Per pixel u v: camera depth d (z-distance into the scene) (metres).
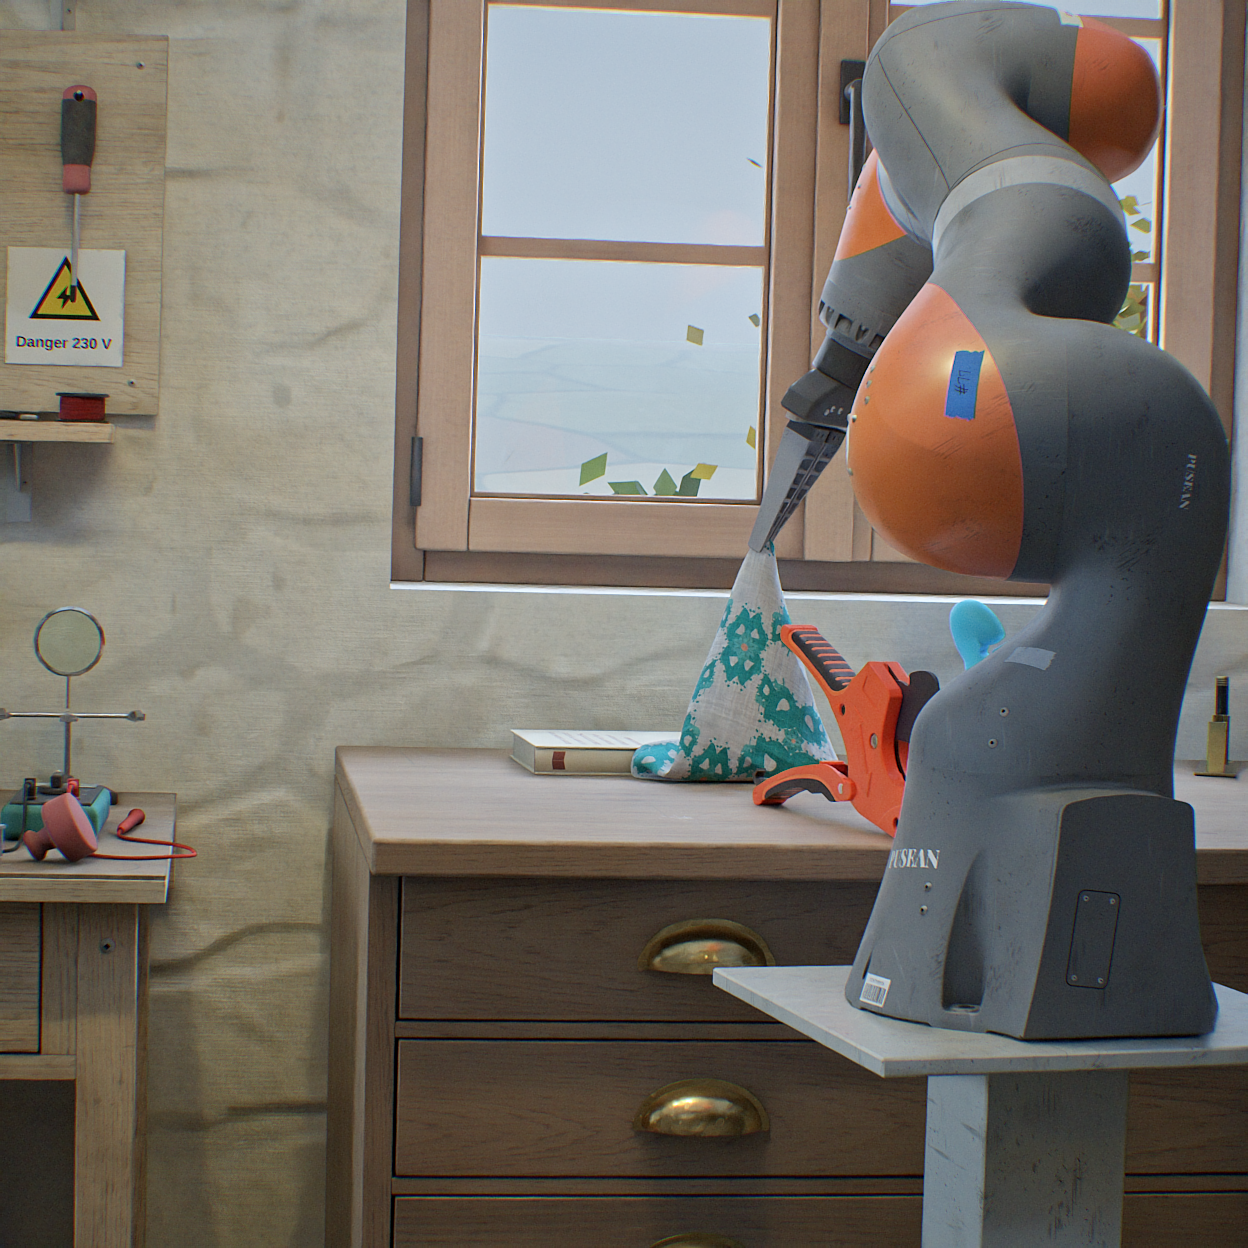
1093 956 1.888
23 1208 2.986
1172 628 1.953
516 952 2.310
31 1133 2.986
